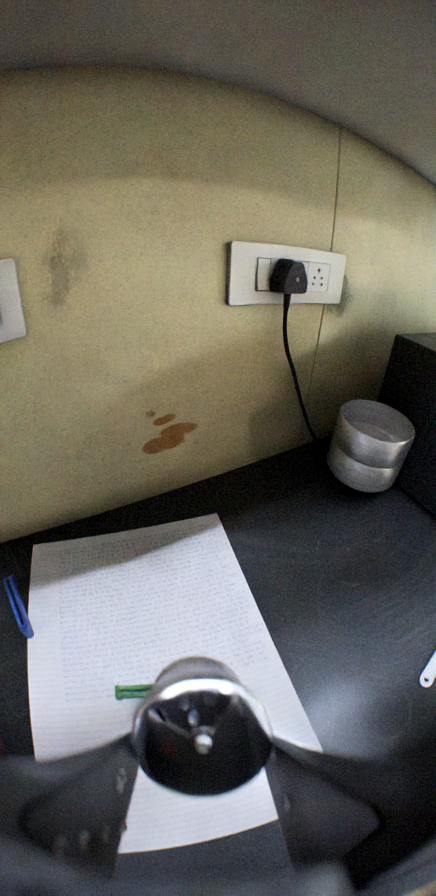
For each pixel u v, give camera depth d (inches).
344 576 15.42
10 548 15.83
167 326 14.55
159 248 12.20
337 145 12.13
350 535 17.76
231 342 16.80
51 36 3.33
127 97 7.39
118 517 18.62
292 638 12.69
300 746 2.47
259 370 18.85
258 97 9.15
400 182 15.23
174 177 10.52
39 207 8.85
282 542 17.47
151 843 4.79
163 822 5.66
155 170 10.00
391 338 23.98
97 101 7.04
